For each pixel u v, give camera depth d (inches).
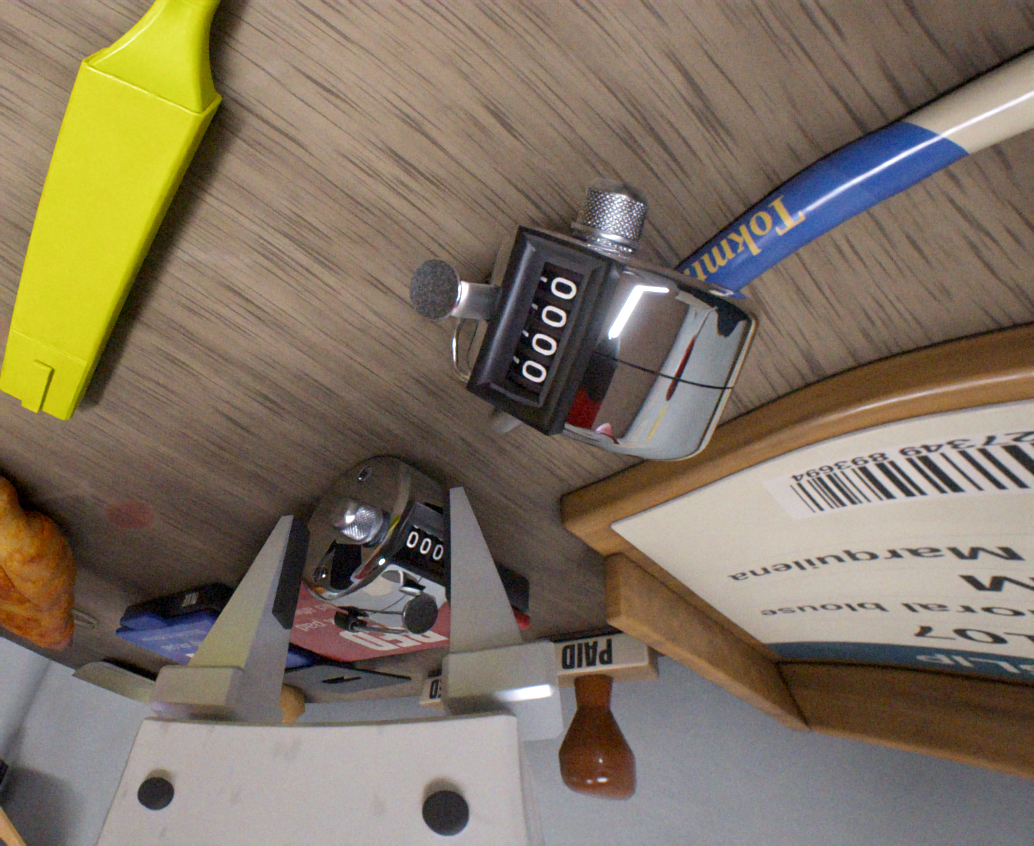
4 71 4.20
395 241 4.50
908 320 3.53
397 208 4.29
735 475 4.56
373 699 14.58
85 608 14.03
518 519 6.70
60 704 34.17
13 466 9.00
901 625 5.57
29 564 8.50
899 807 6.66
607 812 8.64
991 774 6.41
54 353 5.81
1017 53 2.49
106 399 6.97
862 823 6.76
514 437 5.70
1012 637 5.18
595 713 7.56
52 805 25.60
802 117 2.85
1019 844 6.16
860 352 3.82
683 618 6.10
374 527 5.30
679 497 4.99
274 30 3.56
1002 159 2.78
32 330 5.64
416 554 5.21
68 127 3.94
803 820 7.06
